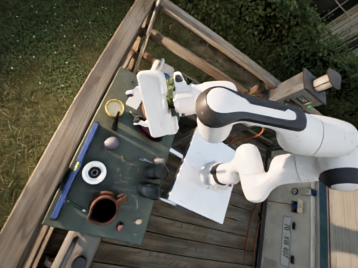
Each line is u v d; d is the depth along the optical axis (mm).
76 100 695
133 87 992
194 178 992
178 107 476
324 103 1201
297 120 364
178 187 936
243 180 730
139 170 901
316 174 547
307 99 1228
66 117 665
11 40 1729
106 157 843
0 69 1673
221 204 1032
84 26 2149
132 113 939
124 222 811
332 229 1519
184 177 965
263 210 2158
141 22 931
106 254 1338
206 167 1001
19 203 543
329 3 2953
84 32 2135
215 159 1088
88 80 735
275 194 2109
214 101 356
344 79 2875
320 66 2840
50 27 1949
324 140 389
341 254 1394
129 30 884
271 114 364
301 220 1725
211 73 1494
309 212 1688
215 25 2722
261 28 2764
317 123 396
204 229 1767
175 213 1671
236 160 763
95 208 762
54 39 1943
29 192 561
